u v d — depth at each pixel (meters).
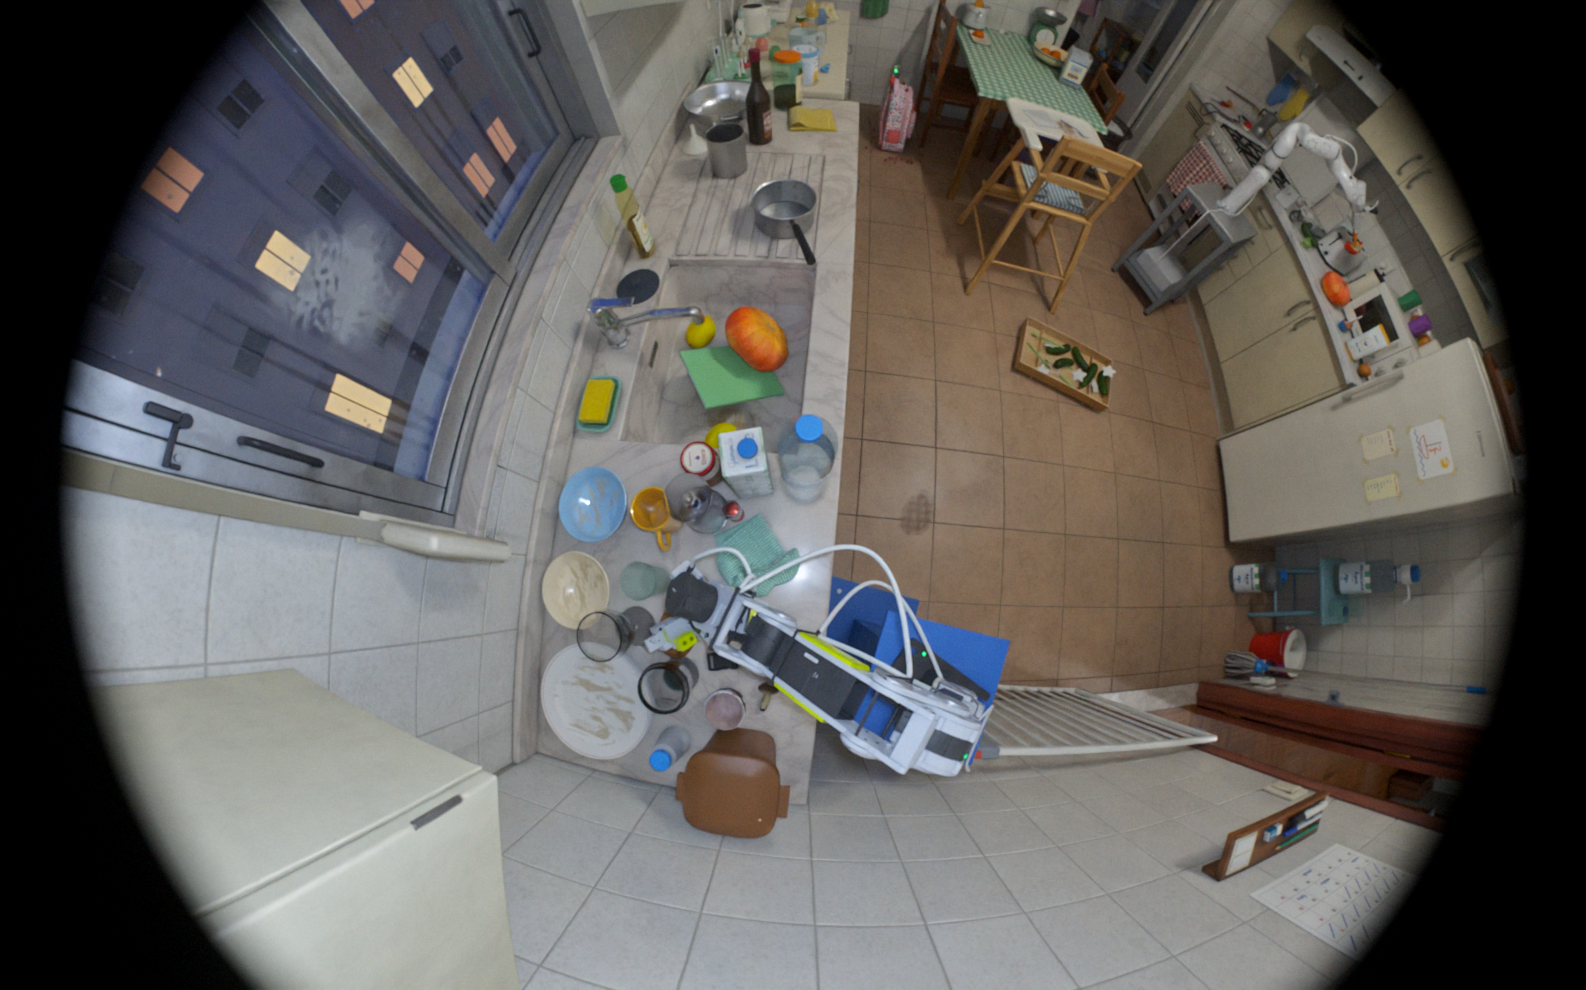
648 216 0.968
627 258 0.939
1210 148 1.394
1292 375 1.215
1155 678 1.521
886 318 1.875
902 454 1.742
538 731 0.718
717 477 0.778
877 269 1.935
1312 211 1.123
